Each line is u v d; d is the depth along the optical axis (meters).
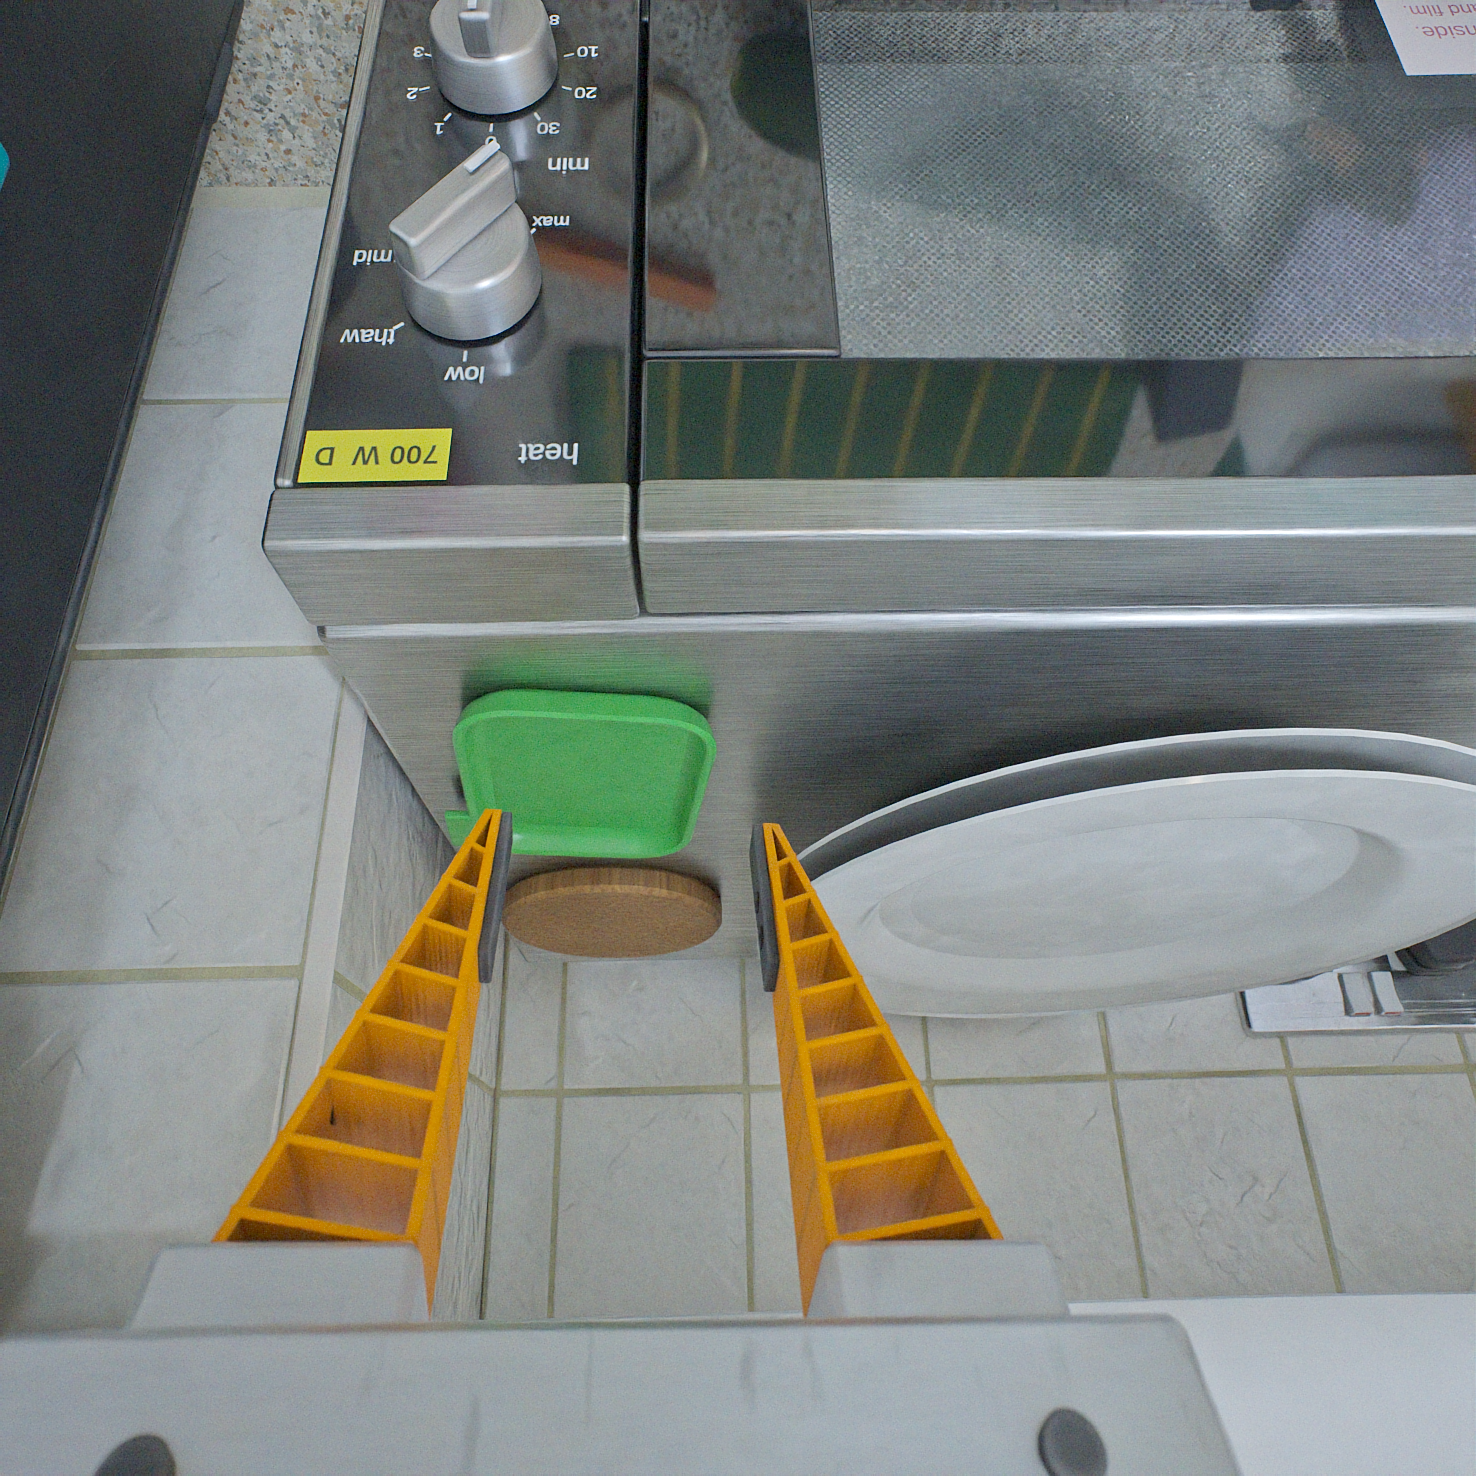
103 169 0.259
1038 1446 0.088
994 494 0.220
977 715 0.286
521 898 0.391
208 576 0.352
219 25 0.324
